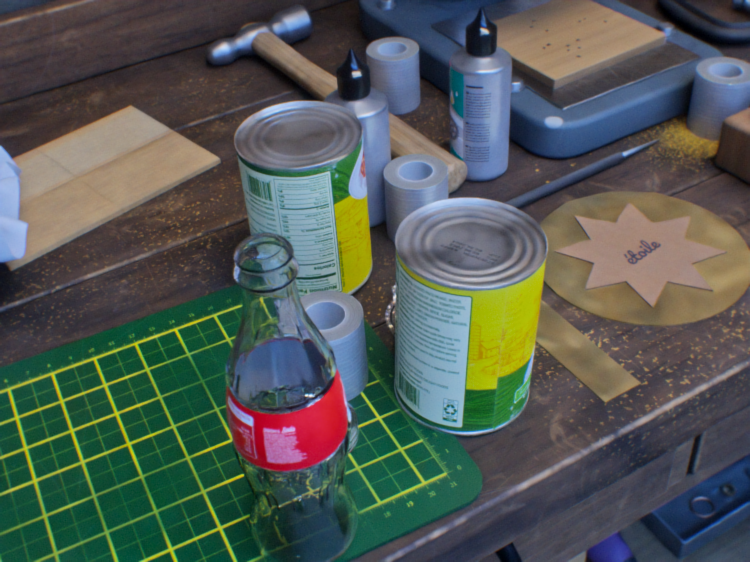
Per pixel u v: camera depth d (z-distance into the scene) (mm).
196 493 487
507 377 488
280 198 544
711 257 611
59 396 546
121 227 676
